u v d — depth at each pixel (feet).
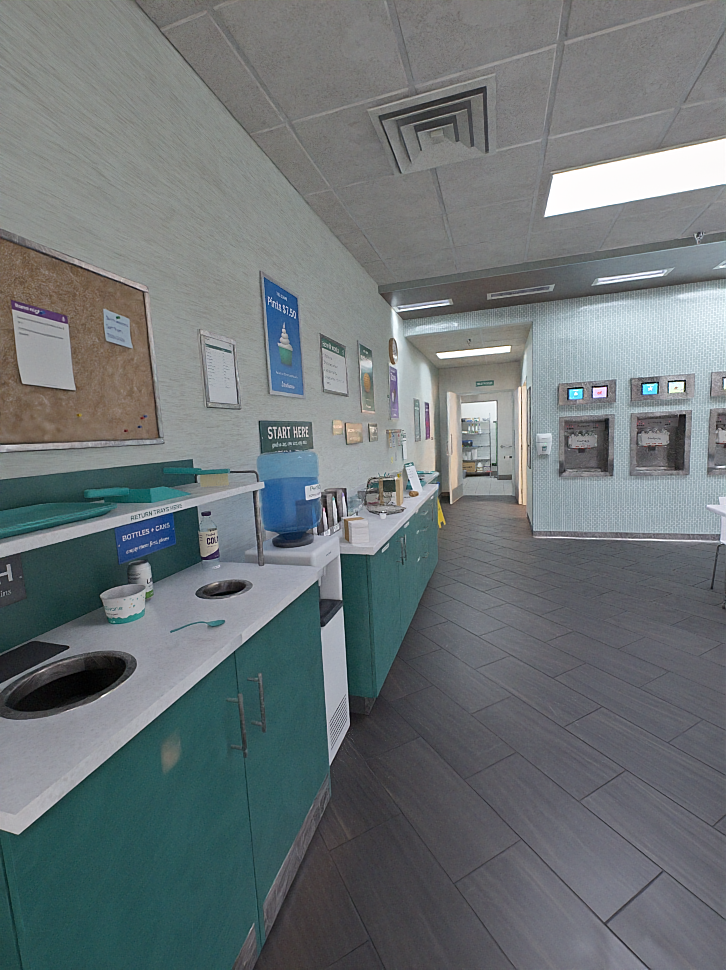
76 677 4.068
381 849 4.966
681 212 10.604
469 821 5.261
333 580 6.676
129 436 4.715
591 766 6.007
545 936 4.042
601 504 17.385
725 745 6.266
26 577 3.654
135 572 4.344
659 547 16.004
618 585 12.529
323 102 6.521
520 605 11.481
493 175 8.641
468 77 6.191
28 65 3.784
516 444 27.288
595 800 5.465
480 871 4.663
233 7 5.019
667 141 7.850
